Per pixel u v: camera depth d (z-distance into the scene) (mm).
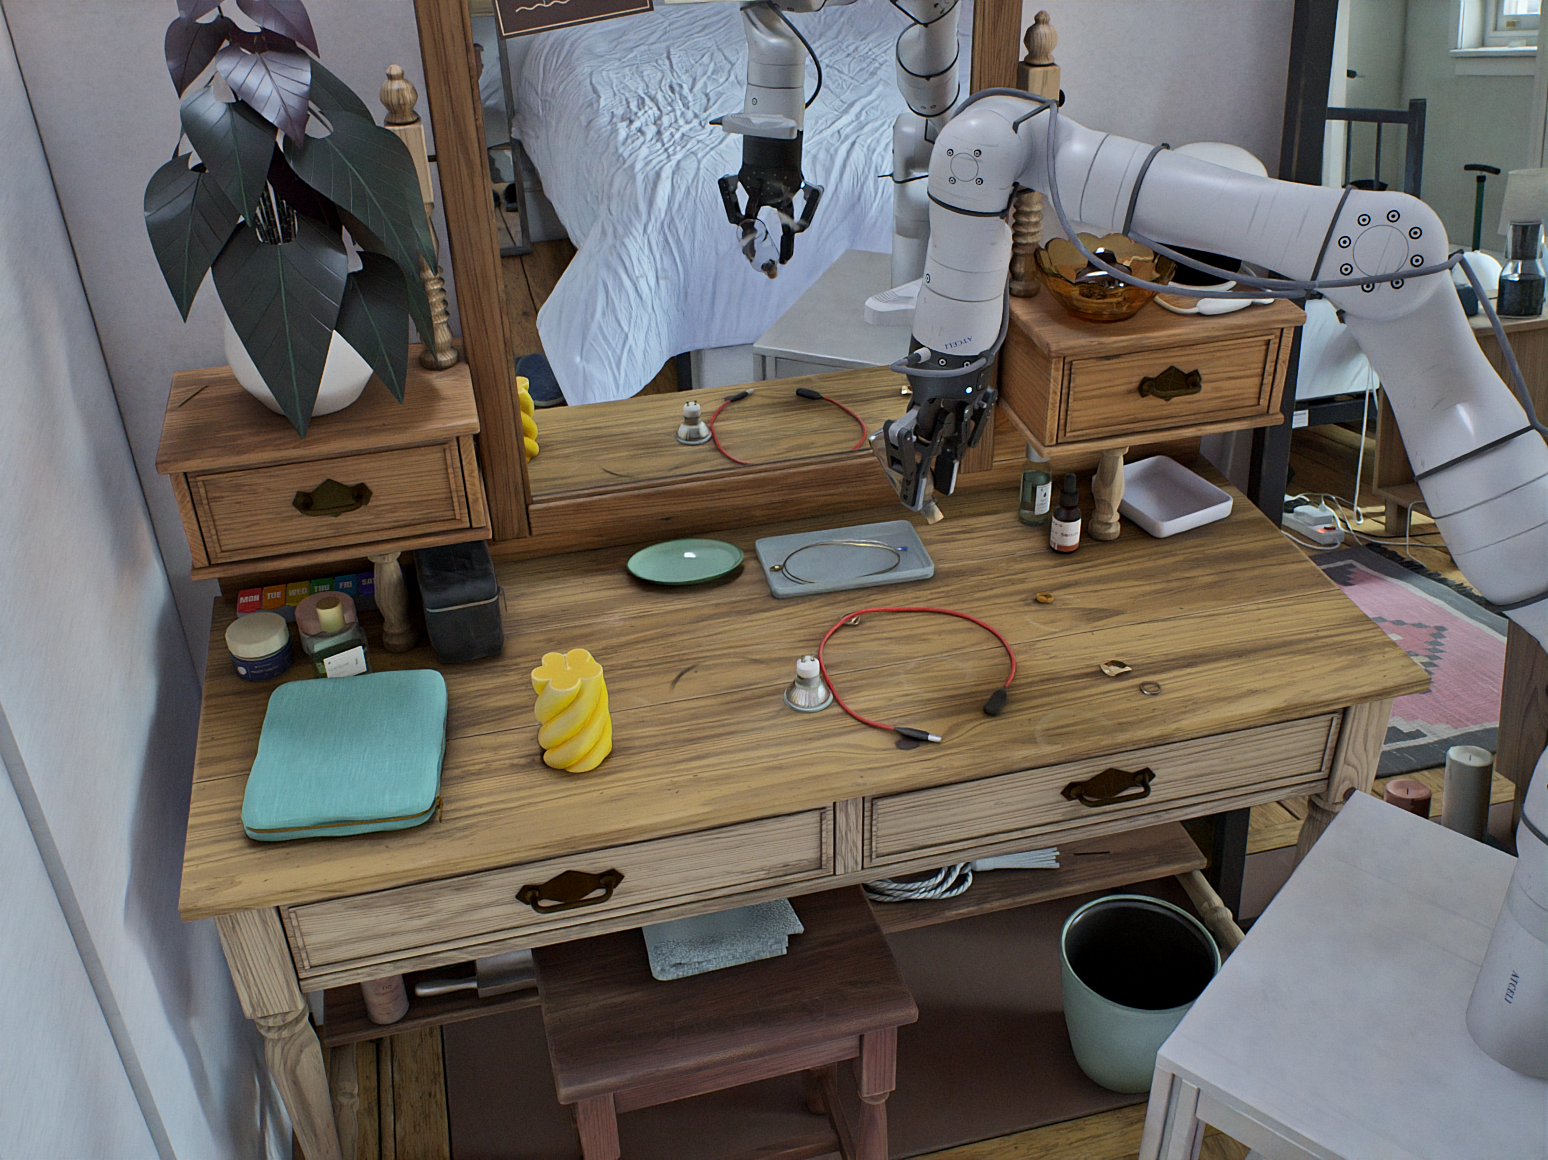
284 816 1353
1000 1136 1944
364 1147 1945
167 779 1565
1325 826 1672
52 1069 1105
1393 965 1324
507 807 1403
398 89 1395
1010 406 1720
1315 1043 1256
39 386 1309
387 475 1468
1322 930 1361
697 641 1619
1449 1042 1253
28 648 1163
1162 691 1527
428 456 1468
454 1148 1941
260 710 1535
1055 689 1534
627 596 1695
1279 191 1102
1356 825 1474
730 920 1625
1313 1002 1292
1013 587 1693
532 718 1514
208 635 1773
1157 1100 1280
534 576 1734
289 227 1395
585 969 1598
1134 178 1143
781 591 1696
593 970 1597
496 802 1409
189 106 1239
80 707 1282
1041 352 1606
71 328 1455
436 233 1586
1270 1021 1276
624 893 1457
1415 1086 1218
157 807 1502
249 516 1456
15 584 1155
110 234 1506
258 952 1376
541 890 1426
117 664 1431
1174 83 1699
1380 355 1155
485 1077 2033
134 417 1612
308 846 1365
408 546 1508
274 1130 1849
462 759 1462
